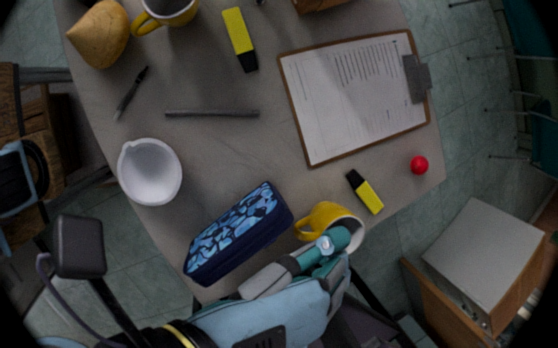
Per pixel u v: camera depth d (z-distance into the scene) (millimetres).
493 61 1467
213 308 153
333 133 516
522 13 799
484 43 1418
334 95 501
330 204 502
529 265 929
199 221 509
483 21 1381
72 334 1309
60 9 355
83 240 86
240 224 418
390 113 532
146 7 315
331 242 208
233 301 160
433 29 1317
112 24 326
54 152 463
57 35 941
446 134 1486
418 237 1621
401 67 515
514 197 1867
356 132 526
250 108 481
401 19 495
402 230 1571
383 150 552
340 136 520
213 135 479
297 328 161
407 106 537
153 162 460
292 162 518
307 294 169
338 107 508
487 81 1486
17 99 449
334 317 506
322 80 490
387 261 1608
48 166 439
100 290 91
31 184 422
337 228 219
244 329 142
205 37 438
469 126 1520
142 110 444
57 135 796
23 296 730
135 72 426
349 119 517
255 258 550
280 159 512
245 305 156
